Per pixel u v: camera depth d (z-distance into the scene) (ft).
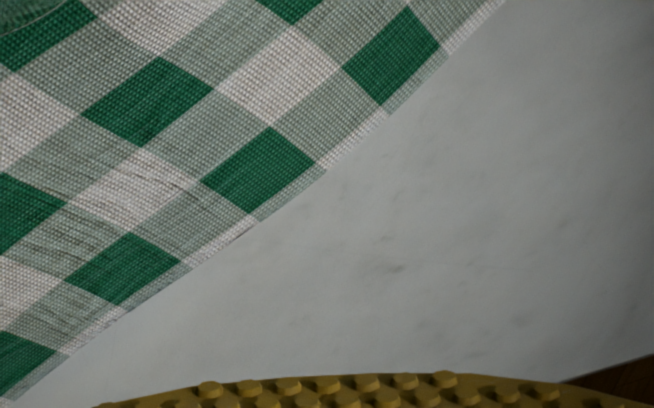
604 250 1.552
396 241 1.398
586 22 1.264
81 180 1.179
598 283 1.598
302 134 1.230
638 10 1.278
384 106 1.241
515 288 1.540
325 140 1.246
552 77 1.303
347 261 1.393
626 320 1.687
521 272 1.521
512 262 1.500
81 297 1.283
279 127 1.214
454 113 1.290
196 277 1.329
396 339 1.527
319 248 1.362
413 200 1.360
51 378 1.364
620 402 0.492
